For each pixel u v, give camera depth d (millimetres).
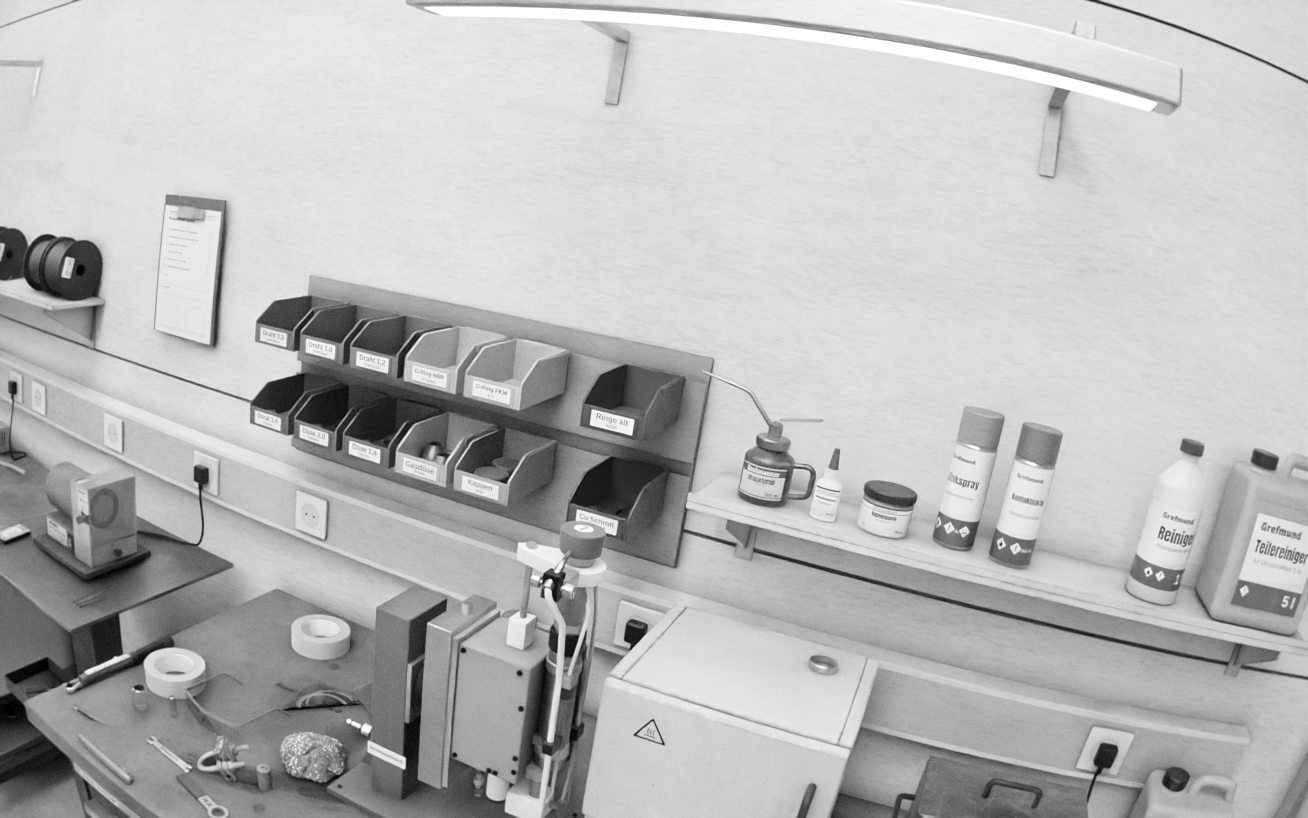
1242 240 1133
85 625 1445
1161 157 1166
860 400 1403
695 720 1123
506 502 1451
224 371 1885
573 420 1564
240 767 1262
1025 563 1227
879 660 1401
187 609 2071
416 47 1590
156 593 1638
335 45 1656
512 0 1021
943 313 1335
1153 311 1212
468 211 1600
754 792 1110
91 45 1963
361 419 1590
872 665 1313
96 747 1178
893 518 1276
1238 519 1066
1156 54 1135
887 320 1368
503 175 1564
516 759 1164
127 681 1390
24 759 1916
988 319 1311
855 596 1453
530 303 1583
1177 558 1121
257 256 1801
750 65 1379
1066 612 1327
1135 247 1207
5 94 2180
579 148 1506
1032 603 1346
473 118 1569
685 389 1483
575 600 1139
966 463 1250
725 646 1315
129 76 1905
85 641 1715
